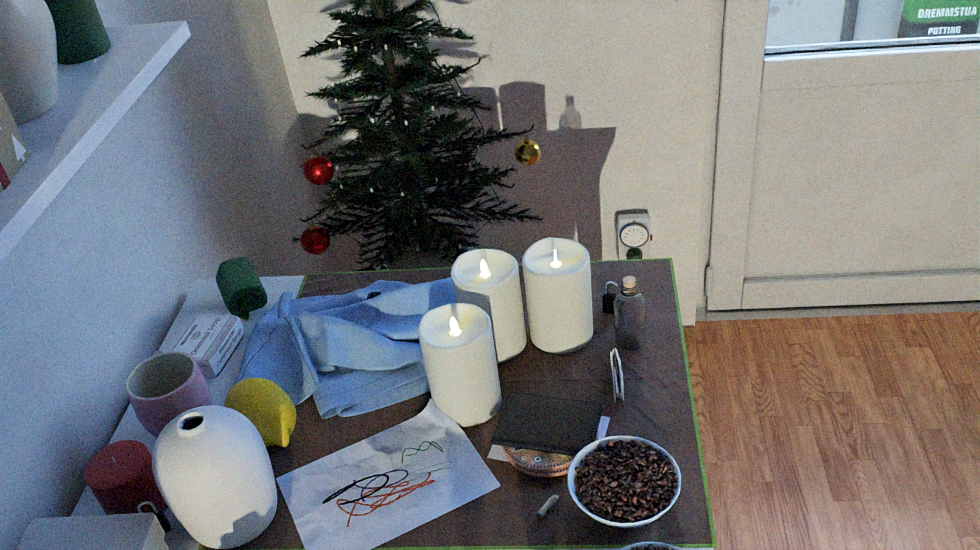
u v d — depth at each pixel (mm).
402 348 1120
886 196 2058
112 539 836
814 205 2083
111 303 1121
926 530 1715
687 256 2042
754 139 1952
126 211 1166
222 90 1485
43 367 978
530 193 1954
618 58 1745
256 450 888
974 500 1757
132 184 1184
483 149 1890
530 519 917
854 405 1985
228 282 1213
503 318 1063
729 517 1782
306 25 1735
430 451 1002
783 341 2168
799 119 1945
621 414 1020
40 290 978
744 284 2210
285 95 1789
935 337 2130
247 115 1588
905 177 2023
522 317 1097
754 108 1905
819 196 2067
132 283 1174
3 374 910
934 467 1831
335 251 2080
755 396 2033
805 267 2199
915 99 1901
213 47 1456
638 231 1925
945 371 2040
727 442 1934
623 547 824
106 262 1114
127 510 934
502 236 2032
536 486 950
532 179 1931
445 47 1749
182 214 1324
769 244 2160
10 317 925
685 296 2117
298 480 987
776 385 2054
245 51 1591
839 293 2211
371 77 1478
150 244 1226
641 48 1730
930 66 1824
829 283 2193
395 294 1184
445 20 1714
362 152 1473
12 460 918
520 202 1970
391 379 1096
